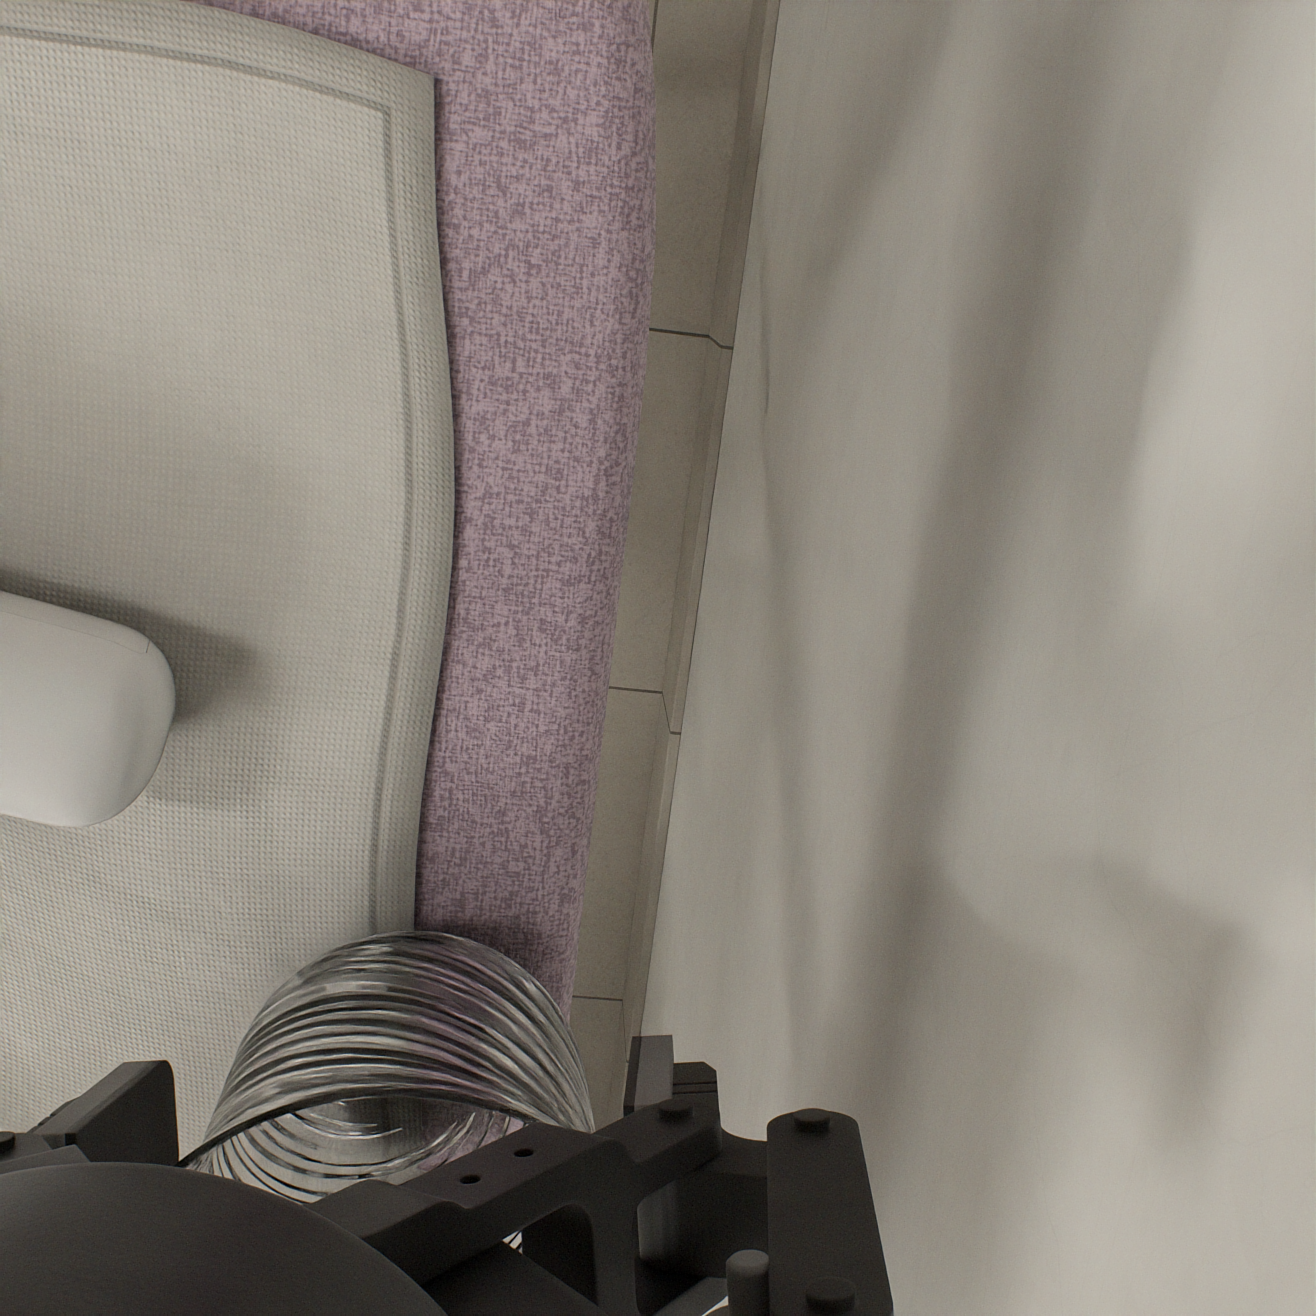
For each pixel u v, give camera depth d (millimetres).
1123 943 287
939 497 452
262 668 270
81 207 243
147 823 279
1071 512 338
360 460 259
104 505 259
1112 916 293
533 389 259
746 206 995
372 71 239
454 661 274
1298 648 232
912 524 482
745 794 774
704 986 855
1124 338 317
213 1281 99
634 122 248
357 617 268
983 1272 346
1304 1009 220
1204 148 286
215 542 263
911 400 500
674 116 1068
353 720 274
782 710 689
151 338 251
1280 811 233
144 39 236
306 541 263
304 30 238
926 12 535
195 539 262
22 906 283
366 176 244
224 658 269
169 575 264
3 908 282
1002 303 407
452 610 271
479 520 266
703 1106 193
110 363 252
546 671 275
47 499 259
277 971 290
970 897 384
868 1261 144
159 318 250
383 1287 110
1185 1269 249
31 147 240
